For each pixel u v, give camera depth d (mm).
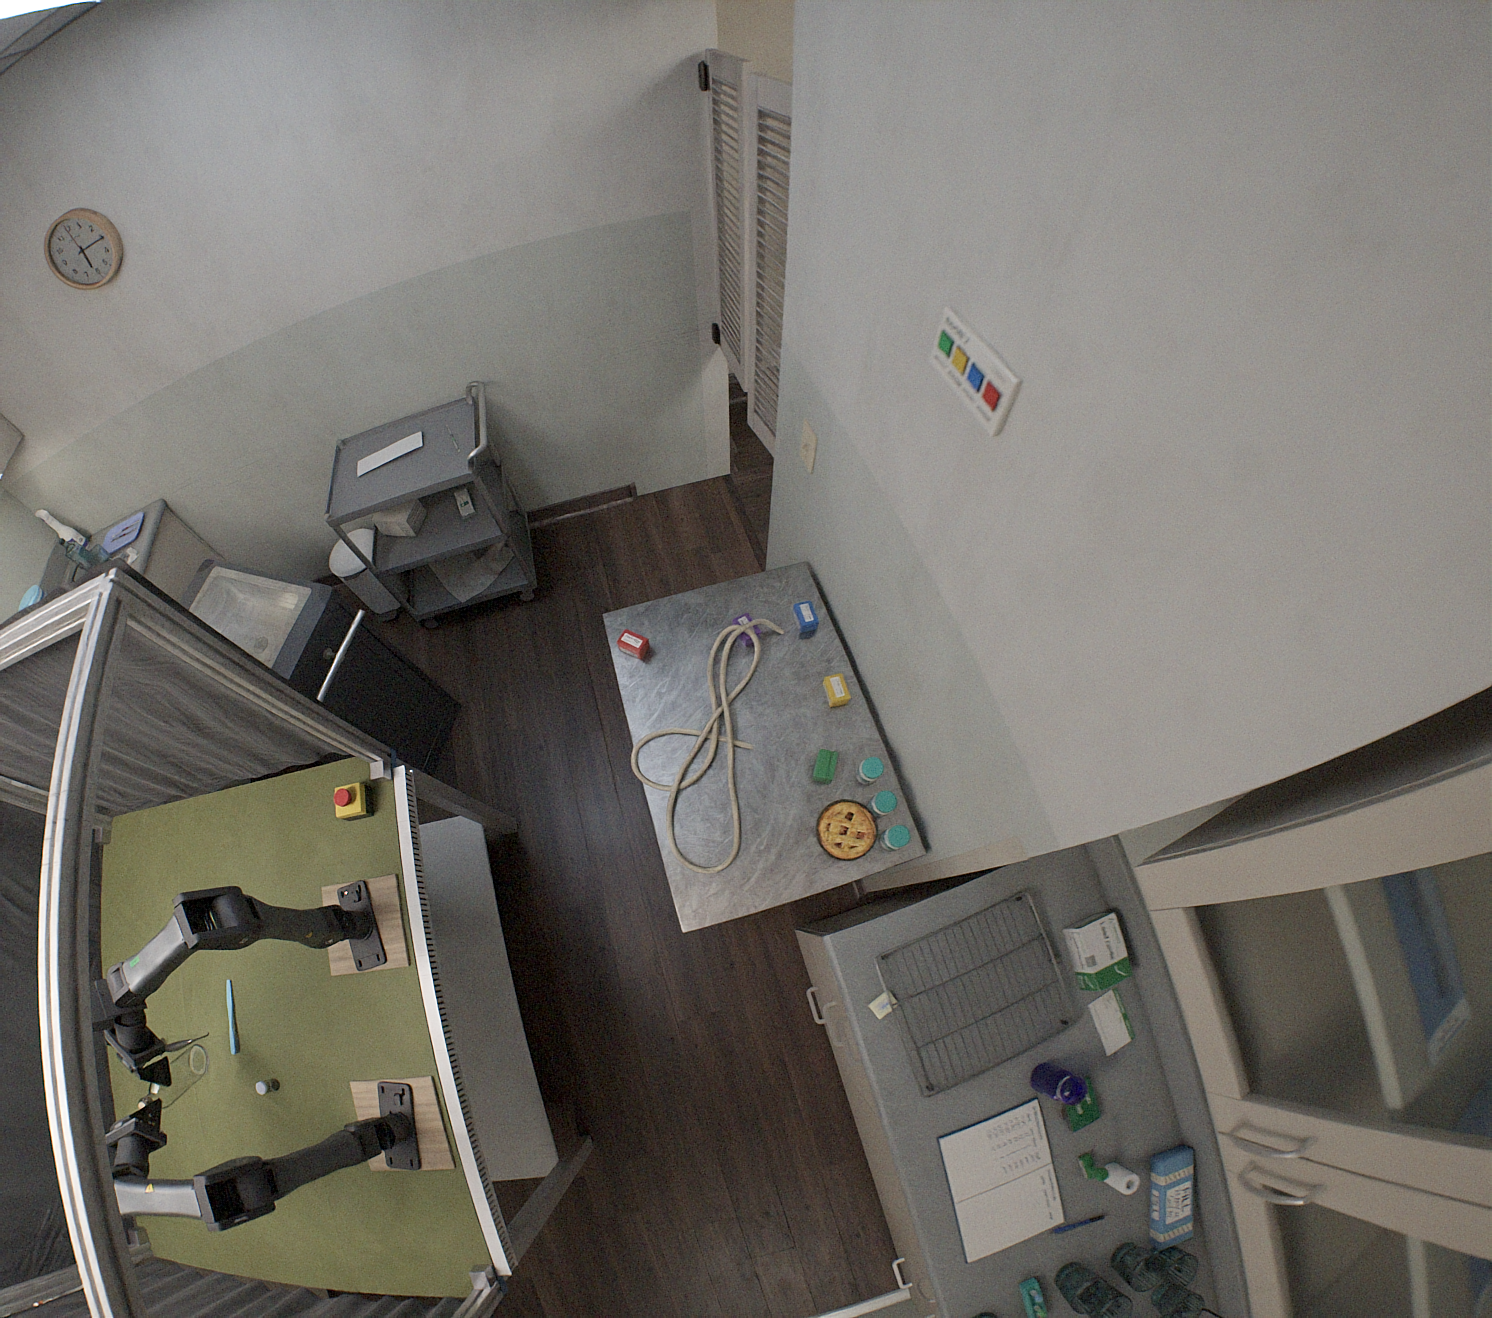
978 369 569
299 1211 712
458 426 1842
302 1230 690
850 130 613
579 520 2636
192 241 1076
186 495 1793
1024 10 282
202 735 950
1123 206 313
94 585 518
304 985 960
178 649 647
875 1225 1273
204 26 633
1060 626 581
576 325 1812
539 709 2212
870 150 595
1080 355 430
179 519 1863
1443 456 157
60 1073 259
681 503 2645
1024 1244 652
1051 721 636
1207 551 360
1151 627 443
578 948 1792
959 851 984
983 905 994
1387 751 298
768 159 1840
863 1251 1229
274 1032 906
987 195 450
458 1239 715
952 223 521
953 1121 802
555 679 2268
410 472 1755
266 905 754
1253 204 214
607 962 1767
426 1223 728
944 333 604
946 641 867
